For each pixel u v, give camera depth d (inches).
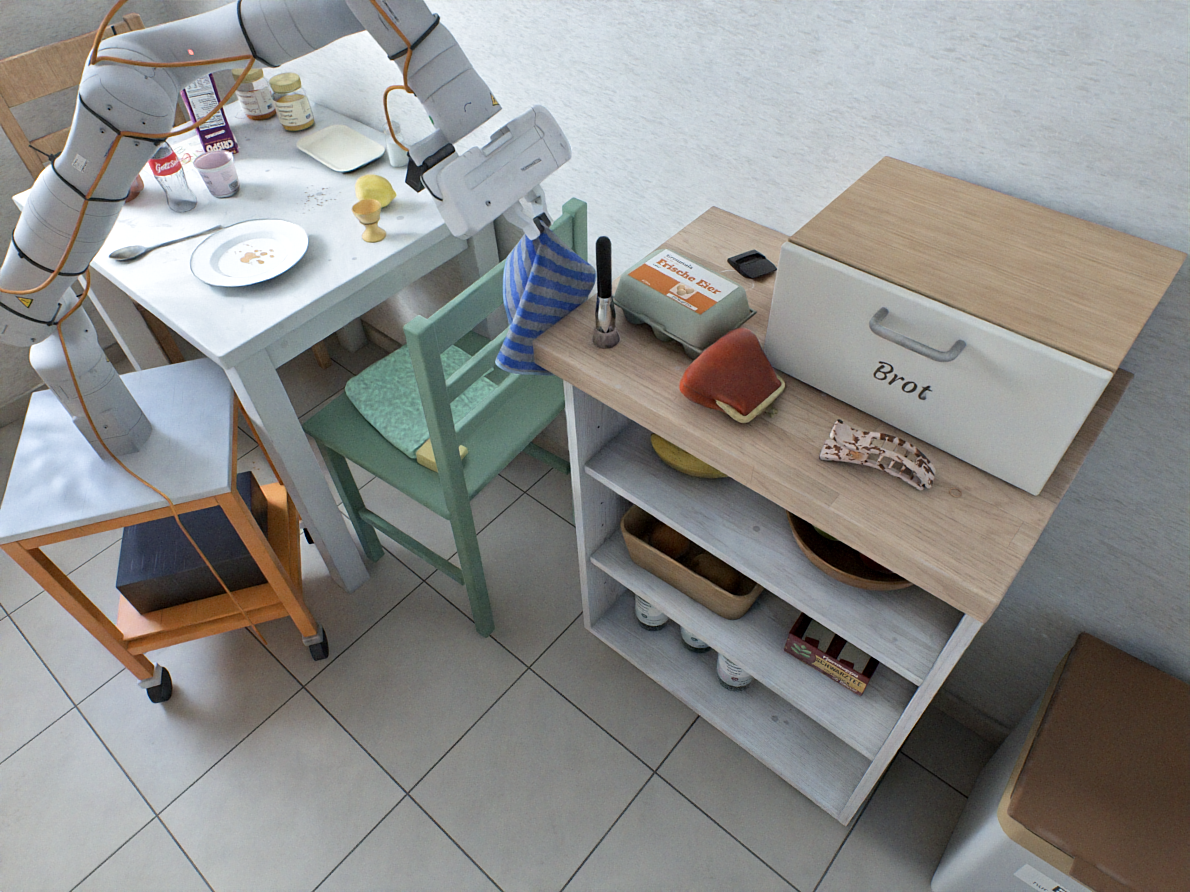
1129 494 40.42
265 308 50.73
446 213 33.74
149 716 63.58
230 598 60.53
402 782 59.37
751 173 44.18
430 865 55.50
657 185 49.40
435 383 44.04
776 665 50.33
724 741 60.50
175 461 51.12
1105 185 32.81
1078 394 27.97
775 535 44.78
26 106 74.46
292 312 50.36
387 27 31.92
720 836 56.04
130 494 49.41
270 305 50.92
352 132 65.09
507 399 52.03
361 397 59.65
